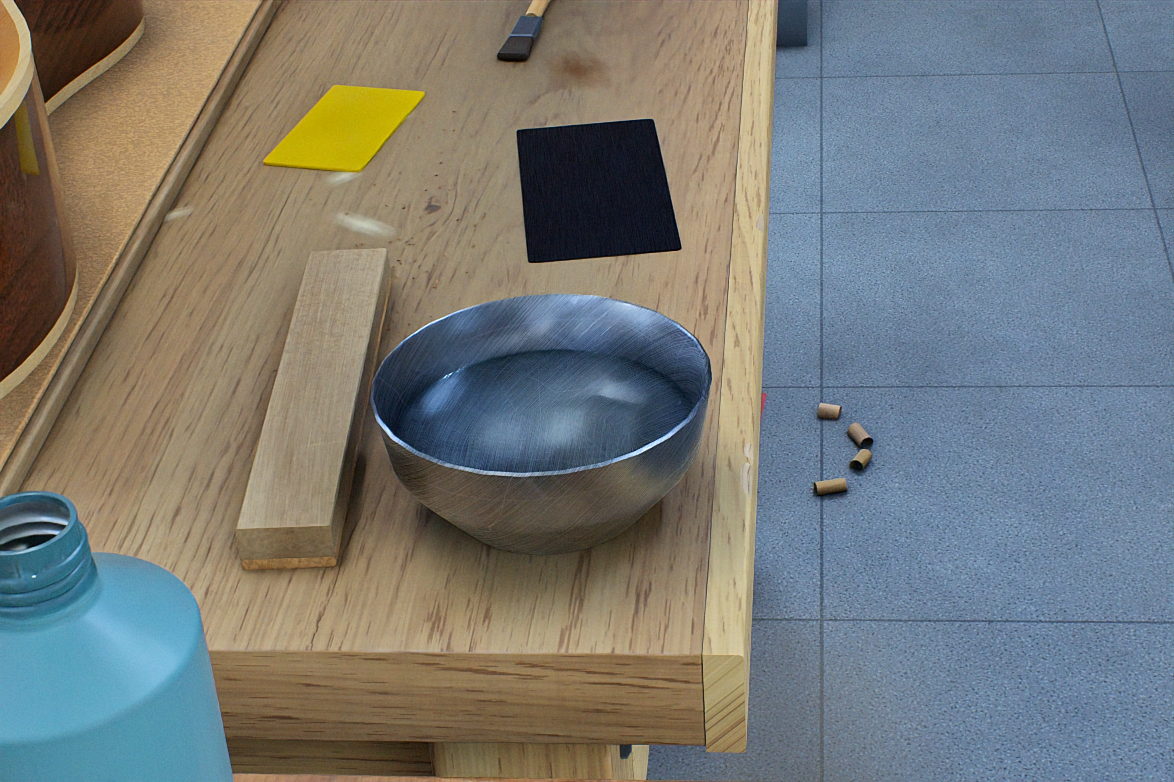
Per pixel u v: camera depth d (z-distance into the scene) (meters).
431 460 0.651
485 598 0.667
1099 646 1.946
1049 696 1.893
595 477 0.645
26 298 0.766
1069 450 2.208
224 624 0.664
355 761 0.730
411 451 0.656
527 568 0.678
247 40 1.027
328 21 1.064
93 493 0.728
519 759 0.707
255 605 0.671
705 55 1.002
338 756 0.729
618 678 0.646
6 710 0.413
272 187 0.914
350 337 0.773
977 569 2.051
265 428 0.726
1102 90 2.918
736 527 0.690
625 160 0.913
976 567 2.054
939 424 2.263
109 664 0.419
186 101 0.964
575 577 0.673
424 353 0.718
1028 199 2.670
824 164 2.783
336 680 0.656
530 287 0.828
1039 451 2.210
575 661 0.643
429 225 0.876
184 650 0.429
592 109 0.960
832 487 2.164
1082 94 2.912
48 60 0.954
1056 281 2.497
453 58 1.016
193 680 0.431
